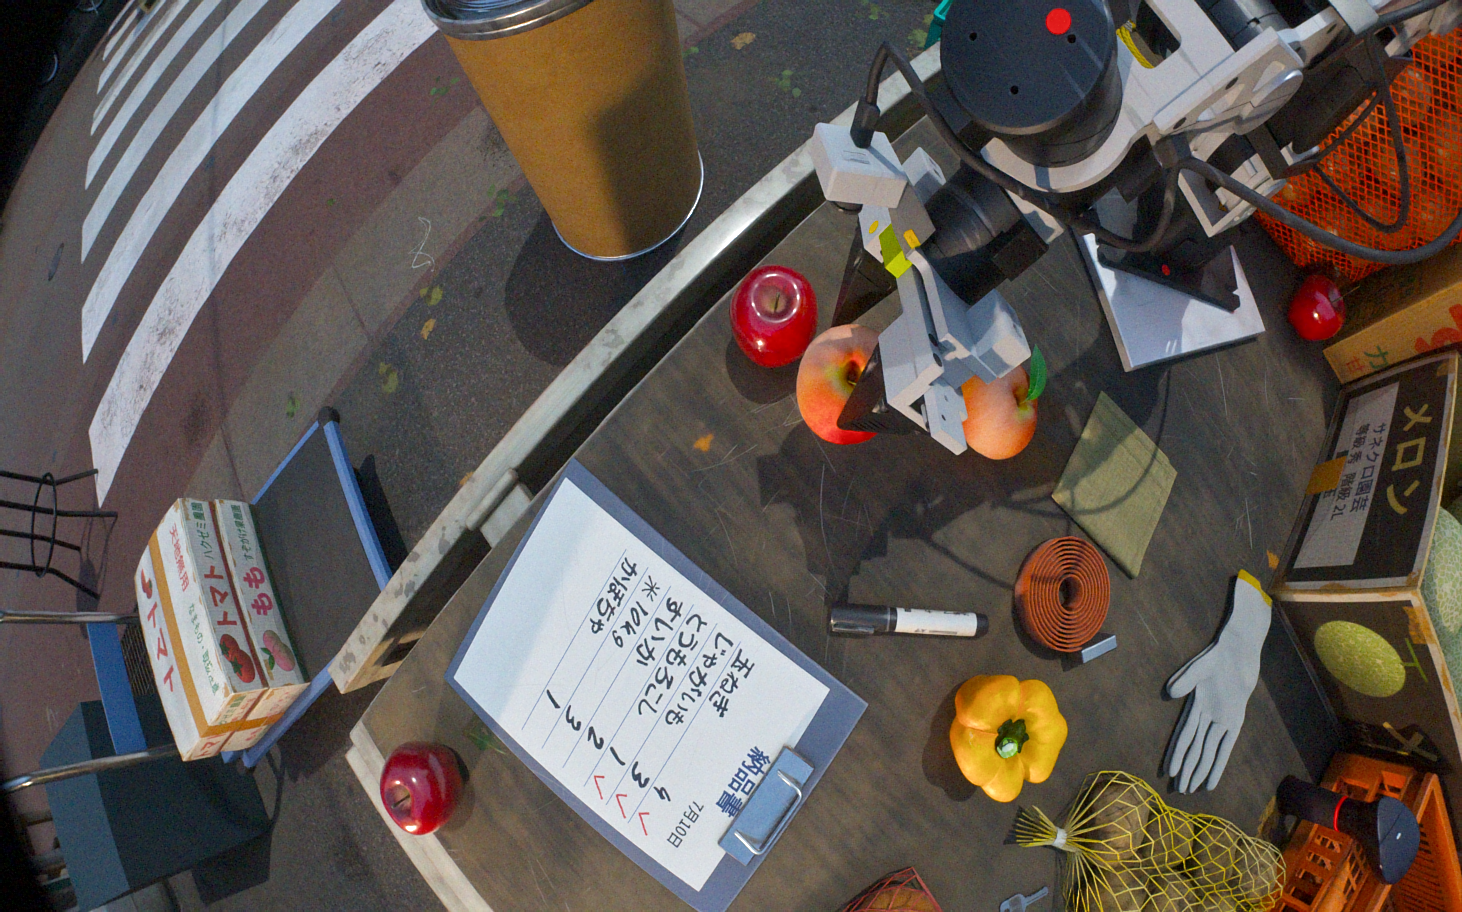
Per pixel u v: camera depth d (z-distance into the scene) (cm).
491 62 61.4
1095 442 43.3
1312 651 37.6
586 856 38.7
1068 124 13.1
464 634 41.5
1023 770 32.8
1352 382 43.1
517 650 40.9
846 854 38.8
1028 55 12.9
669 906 38.1
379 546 90.5
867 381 27.4
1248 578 39.7
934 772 39.7
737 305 38.8
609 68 69.4
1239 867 33.7
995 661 41.1
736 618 41.4
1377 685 29.9
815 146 21.1
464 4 54.8
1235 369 45.0
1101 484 42.7
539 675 40.6
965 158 17.1
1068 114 12.7
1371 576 28.4
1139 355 43.4
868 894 36.7
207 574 68.3
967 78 14.5
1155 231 17.5
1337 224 36.3
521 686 40.4
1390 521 28.6
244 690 65.7
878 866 38.6
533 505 43.2
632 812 38.9
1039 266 46.5
